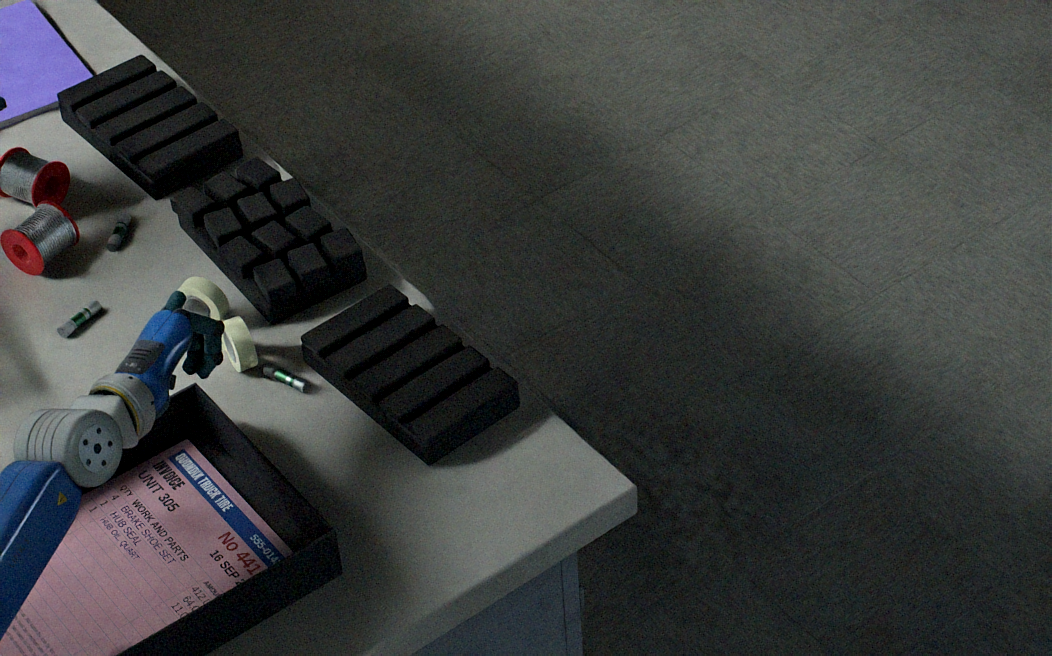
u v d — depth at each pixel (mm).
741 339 3699
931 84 4275
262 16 4482
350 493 2055
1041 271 3831
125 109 2480
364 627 1927
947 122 4177
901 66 4324
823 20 4454
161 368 1955
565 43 4396
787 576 3283
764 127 4169
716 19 4460
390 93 4266
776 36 4410
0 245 2346
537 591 2053
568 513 2032
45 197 2372
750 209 3974
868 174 4052
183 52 4382
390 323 2186
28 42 2630
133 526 2009
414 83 4292
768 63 4336
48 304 2270
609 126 4176
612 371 3639
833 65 4328
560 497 2048
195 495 2039
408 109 4224
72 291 2286
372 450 2099
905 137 4141
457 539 2008
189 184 2426
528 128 4173
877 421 3541
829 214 3960
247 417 2136
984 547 3326
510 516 2030
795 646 3178
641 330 3719
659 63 4339
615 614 3228
